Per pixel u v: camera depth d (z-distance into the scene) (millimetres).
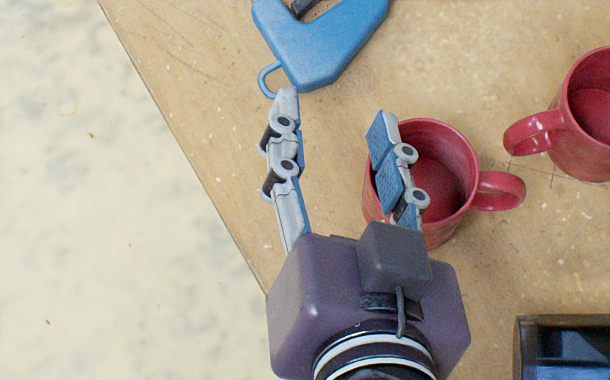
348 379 613
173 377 1820
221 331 1839
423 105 1020
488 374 949
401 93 1024
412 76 1029
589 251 976
